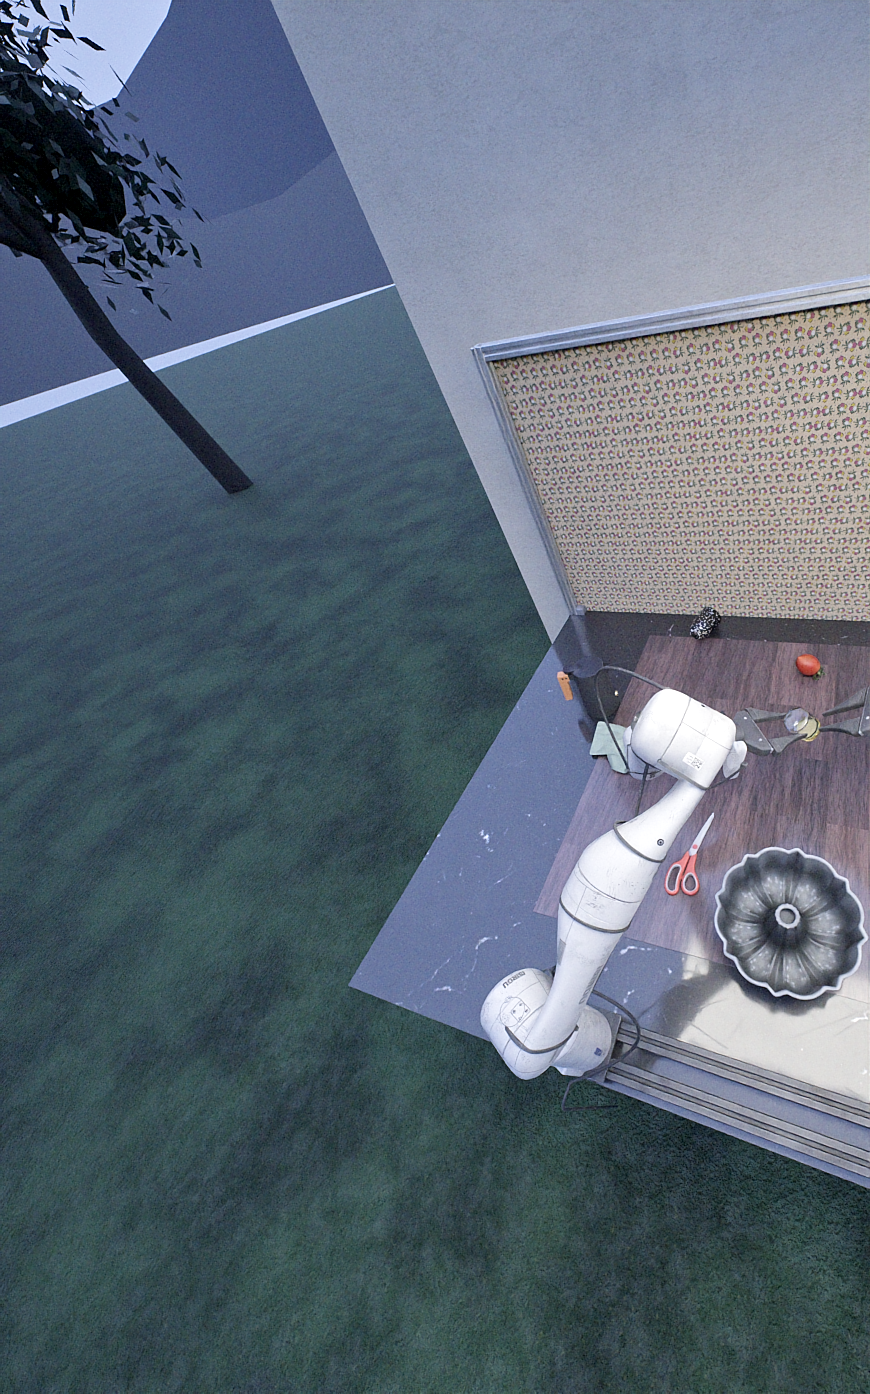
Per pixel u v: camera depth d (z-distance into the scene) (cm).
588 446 123.0
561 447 125.3
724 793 110.8
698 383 104.7
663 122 86.6
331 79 93.4
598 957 53.5
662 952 90.8
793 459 111.3
